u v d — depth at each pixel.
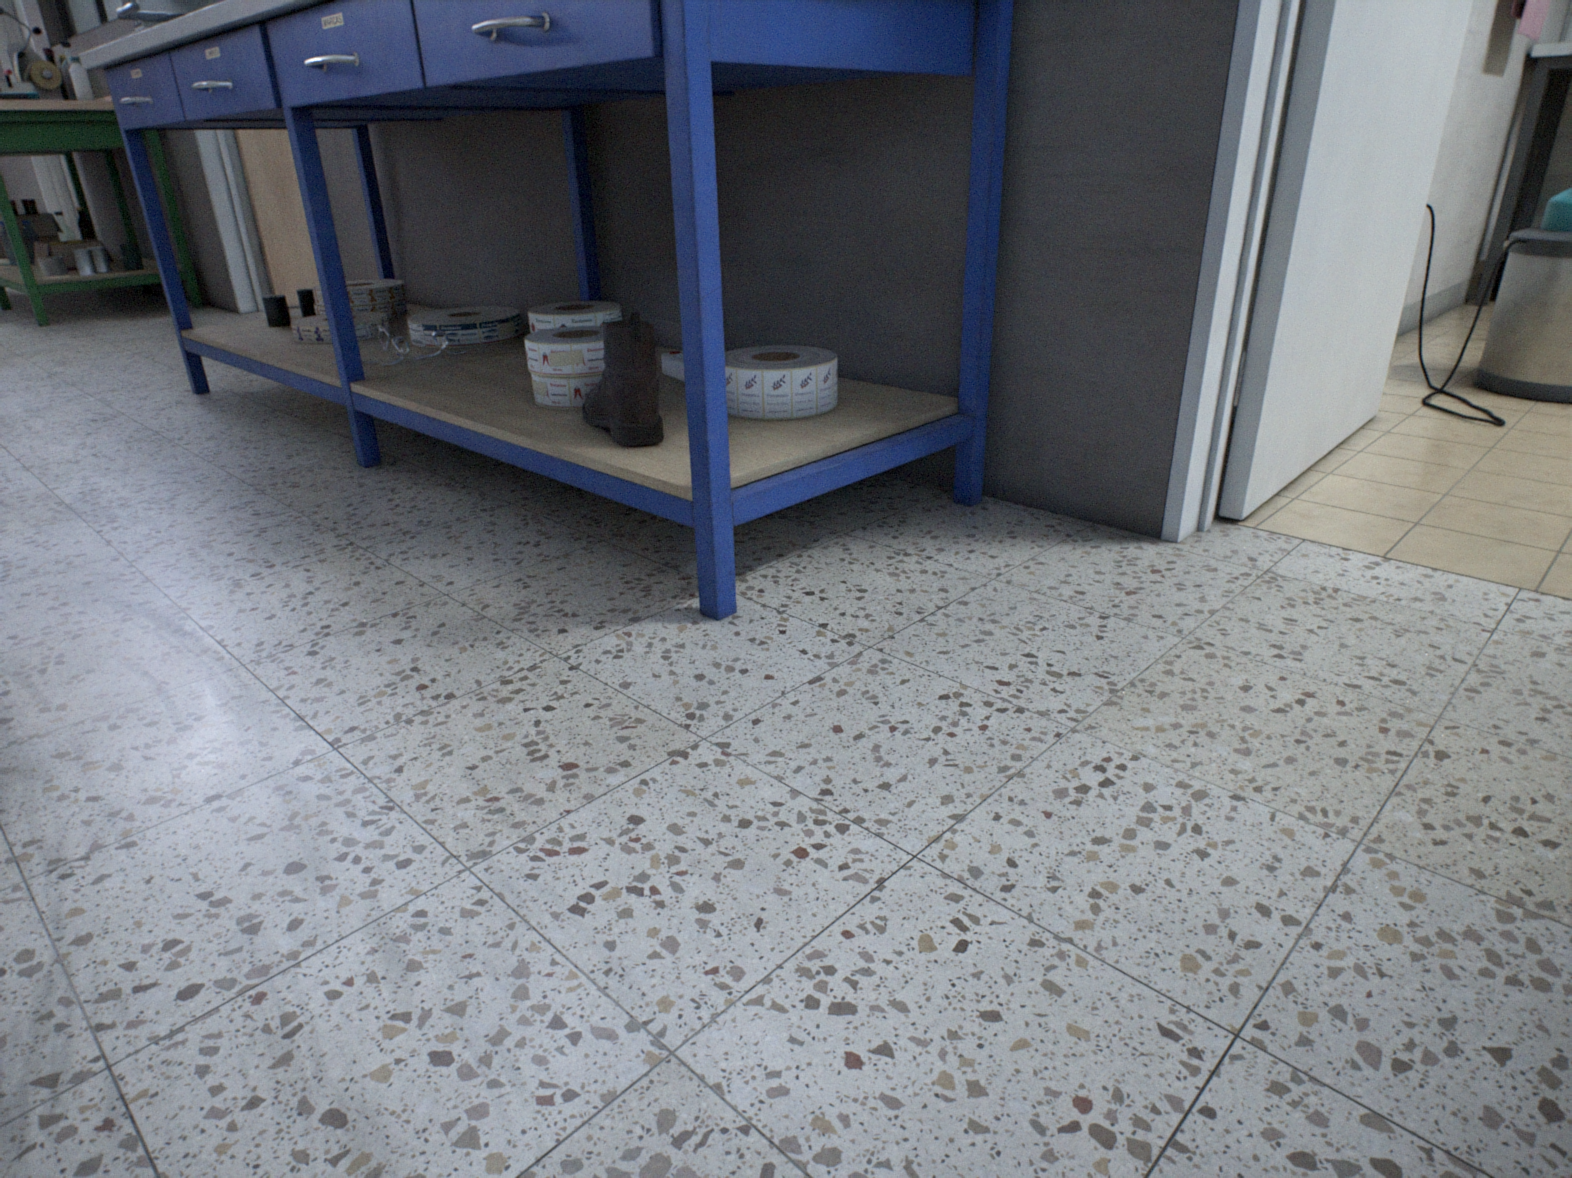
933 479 1.923
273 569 1.605
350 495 1.953
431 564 1.607
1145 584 1.461
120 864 0.931
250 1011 0.765
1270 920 0.826
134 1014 0.765
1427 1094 0.671
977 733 1.102
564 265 2.563
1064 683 1.199
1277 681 1.190
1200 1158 0.634
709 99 1.125
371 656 1.312
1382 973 0.770
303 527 1.788
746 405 1.666
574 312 2.050
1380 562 1.513
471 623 1.398
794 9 1.228
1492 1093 0.670
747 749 1.085
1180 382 1.518
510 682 1.237
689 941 0.822
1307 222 1.513
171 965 0.811
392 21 1.465
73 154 5.591
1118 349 1.572
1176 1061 0.702
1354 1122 0.654
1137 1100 0.674
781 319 2.075
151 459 2.237
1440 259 3.333
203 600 1.497
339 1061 0.720
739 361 1.693
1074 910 0.843
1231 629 1.319
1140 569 1.513
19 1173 0.644
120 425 2.546
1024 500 1.789
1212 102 1.362
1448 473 1.898
